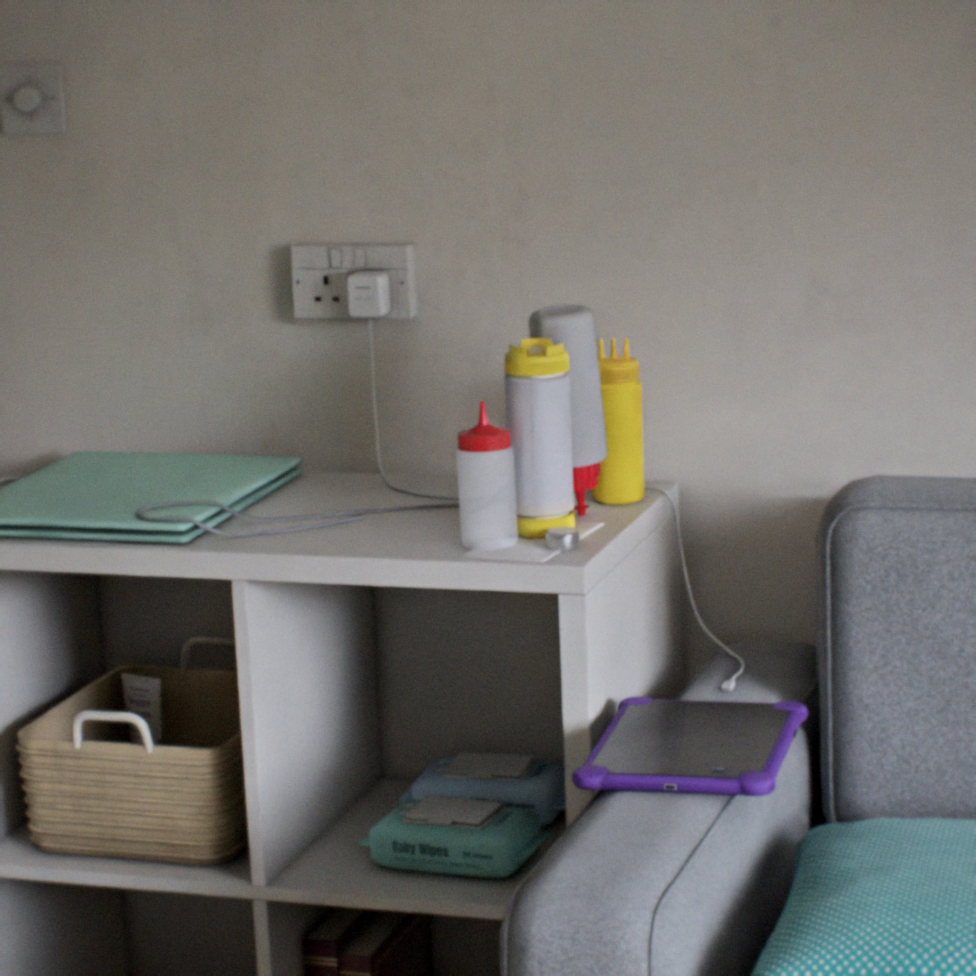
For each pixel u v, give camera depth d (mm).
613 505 3120
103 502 3127
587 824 2612
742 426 3205
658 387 3225
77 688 3427
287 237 3324
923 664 2856
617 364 3085
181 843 3128
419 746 3392
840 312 3139
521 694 3335
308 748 3176
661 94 3145
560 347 2952
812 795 2986
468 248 3257
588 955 2423
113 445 3458
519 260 3241
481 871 3044
